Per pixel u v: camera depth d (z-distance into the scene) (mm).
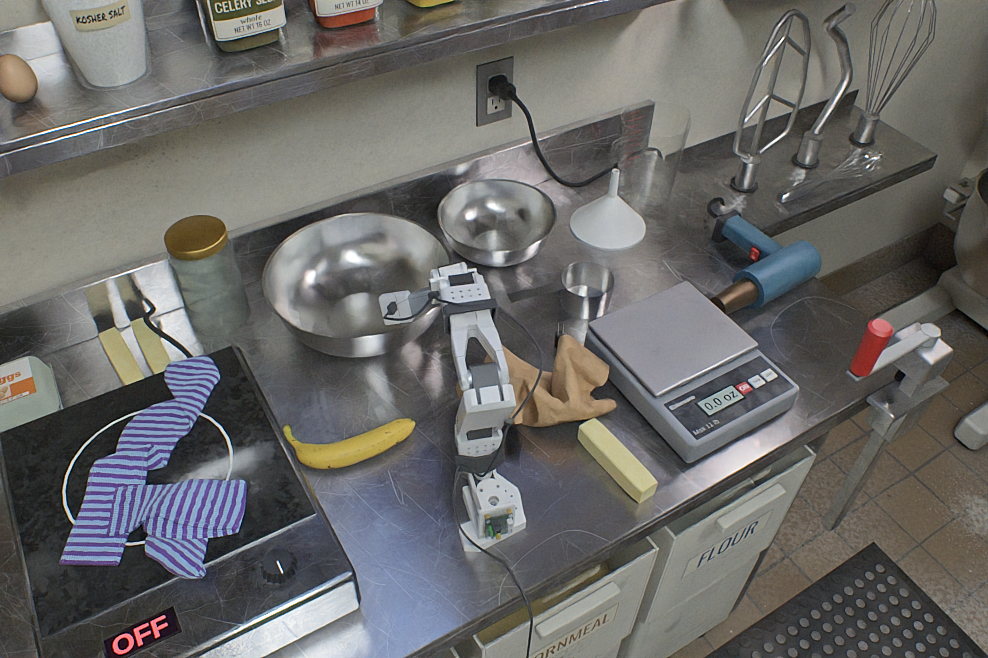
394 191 1341
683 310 1189
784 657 1777
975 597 1892
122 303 1198
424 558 964
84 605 810
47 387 1060
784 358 1209
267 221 1259
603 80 1476
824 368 1196
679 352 1128
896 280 2712
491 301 899
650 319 1174
